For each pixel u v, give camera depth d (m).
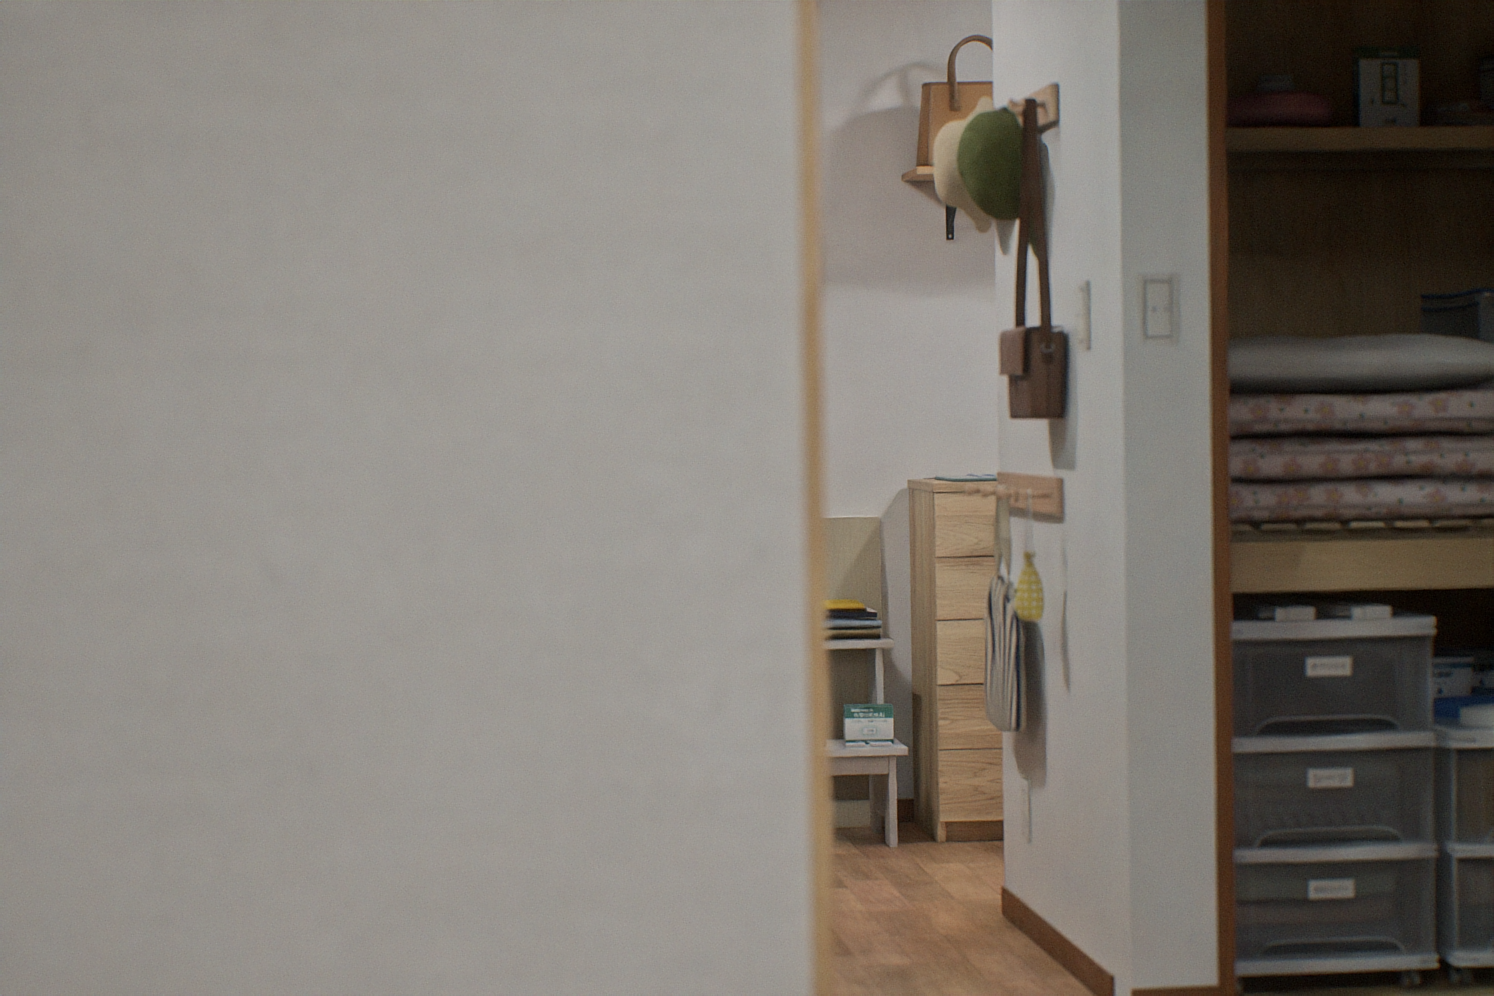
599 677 2.853
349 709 2.829
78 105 2.787
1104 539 5.445
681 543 2.858
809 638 2.872
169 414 2.804
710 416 2.857
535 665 2.847
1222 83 5.275
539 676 2.847
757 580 2.867
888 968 5.864
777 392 2.864
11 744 2.797
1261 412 5.439
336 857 2.832
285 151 2.808
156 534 2.806
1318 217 6.383
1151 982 5.313
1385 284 6.402
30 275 2.787
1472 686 6.120
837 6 7.827
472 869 2.846
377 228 2.819
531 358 2.838
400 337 2.824
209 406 2.807
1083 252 5.570
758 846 2.874
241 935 2.825
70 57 2.785
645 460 2.852
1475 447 5.480
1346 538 5.529
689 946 2.870
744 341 2.859
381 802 2.835
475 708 2.842
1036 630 6.071
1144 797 5.303
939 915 6.460
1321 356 5.481
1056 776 5.906
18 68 2.780
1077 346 5.638
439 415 2.830
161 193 2.797
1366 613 5.464
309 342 2.816
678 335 2.852
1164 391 5.286
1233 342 5.566
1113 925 5.436
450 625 2.837
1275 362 5.464
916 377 7.877
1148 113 5.269
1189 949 5.319
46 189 2.786
